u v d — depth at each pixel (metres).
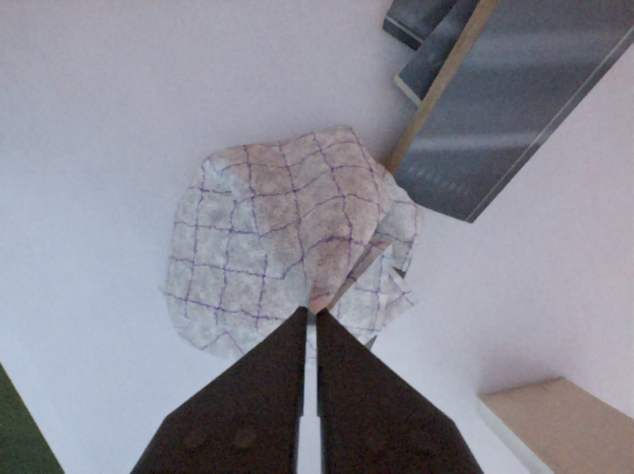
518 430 0.232
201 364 0.266
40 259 0.254
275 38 0.257
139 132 0.254
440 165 0.208
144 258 0.259
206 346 0.237
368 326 0.207
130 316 0.261
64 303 0.257
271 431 0.053
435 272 0.274
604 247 0.282
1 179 0.250
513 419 0.244
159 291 0.261
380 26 0.262
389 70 0.264
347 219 0.145
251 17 0.255
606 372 0.288
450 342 0.278
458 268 0.275
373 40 0.262
